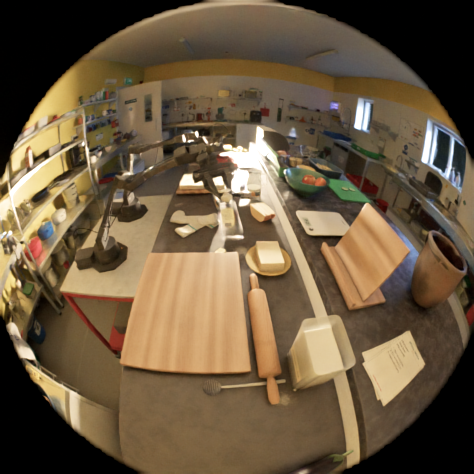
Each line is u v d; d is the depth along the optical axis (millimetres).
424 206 1712
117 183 664
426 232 1921
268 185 1280
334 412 367
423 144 1890
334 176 1310
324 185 1015
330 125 4797
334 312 512
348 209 975
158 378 437
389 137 2695
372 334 449
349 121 3867
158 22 905
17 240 734
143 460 219
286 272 762
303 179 1059
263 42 2116
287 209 921
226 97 4016
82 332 1297
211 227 947
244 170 1566
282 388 440
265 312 566
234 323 560
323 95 4255
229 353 489
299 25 1133
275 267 733
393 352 392
